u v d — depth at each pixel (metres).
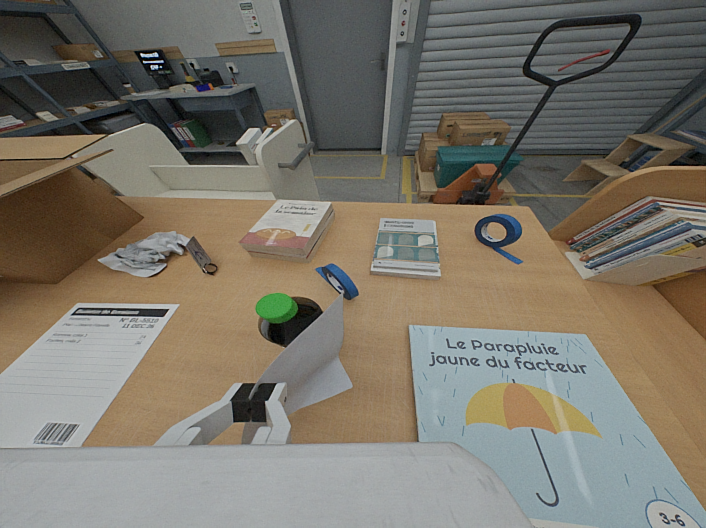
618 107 2.108
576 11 1.619
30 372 0.322
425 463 0.072
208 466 0.069
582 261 0.544
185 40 2.082
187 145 2.721
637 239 0.451
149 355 0.332
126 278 0.449
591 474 0.210
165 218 0.602
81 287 0.438
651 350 0.393
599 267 0.508
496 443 0.229
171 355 0.330
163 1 1.867
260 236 0.433
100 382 0.307
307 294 0.397
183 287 0.424
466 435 0.235
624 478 0.207
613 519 0.191
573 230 0.558
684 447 0.231
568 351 0.289
